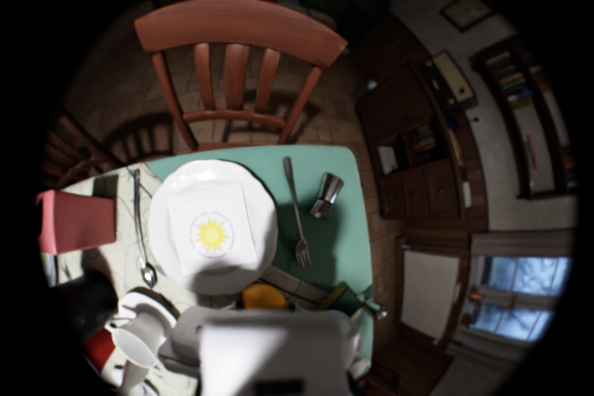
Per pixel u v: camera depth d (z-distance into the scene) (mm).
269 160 244
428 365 723
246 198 211
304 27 146
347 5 736
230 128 894
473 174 717
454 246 912
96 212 76
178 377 96
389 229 1428
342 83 1409
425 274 1089
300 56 205
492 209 590
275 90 1058
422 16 472
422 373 661
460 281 779
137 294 106
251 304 160
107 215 99
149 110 610
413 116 819
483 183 646
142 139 600
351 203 304
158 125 658
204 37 123
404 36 774
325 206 237
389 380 764
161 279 146
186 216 174
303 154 271
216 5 75
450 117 660
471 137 667
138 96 540
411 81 723
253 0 87
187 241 170
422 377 609
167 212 158
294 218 252
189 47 709
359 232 306
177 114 258
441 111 655
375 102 1094
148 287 131
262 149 240
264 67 226
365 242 311
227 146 475
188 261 164
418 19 528
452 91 551
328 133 1222
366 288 304
